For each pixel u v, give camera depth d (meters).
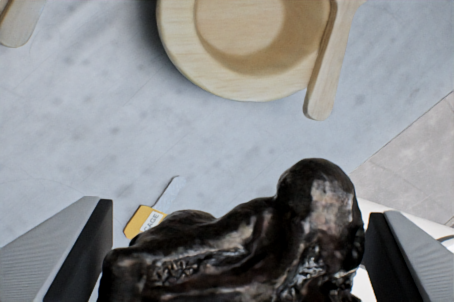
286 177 0.100
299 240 0.098
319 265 0.101
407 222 0.106
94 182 0.413
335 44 0.423
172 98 0.424
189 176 0.441
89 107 0.402
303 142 0.474
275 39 0.437
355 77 0.481
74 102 0.397
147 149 0.424
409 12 0.489
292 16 0.434
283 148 0.468
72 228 0.098
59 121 0.396
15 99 0.383
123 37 0.402
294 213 0.100
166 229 0.099
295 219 0.099
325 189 0.099
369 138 0.498
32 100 0.387
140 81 0.412
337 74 0.428
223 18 0.420
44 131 0.394
